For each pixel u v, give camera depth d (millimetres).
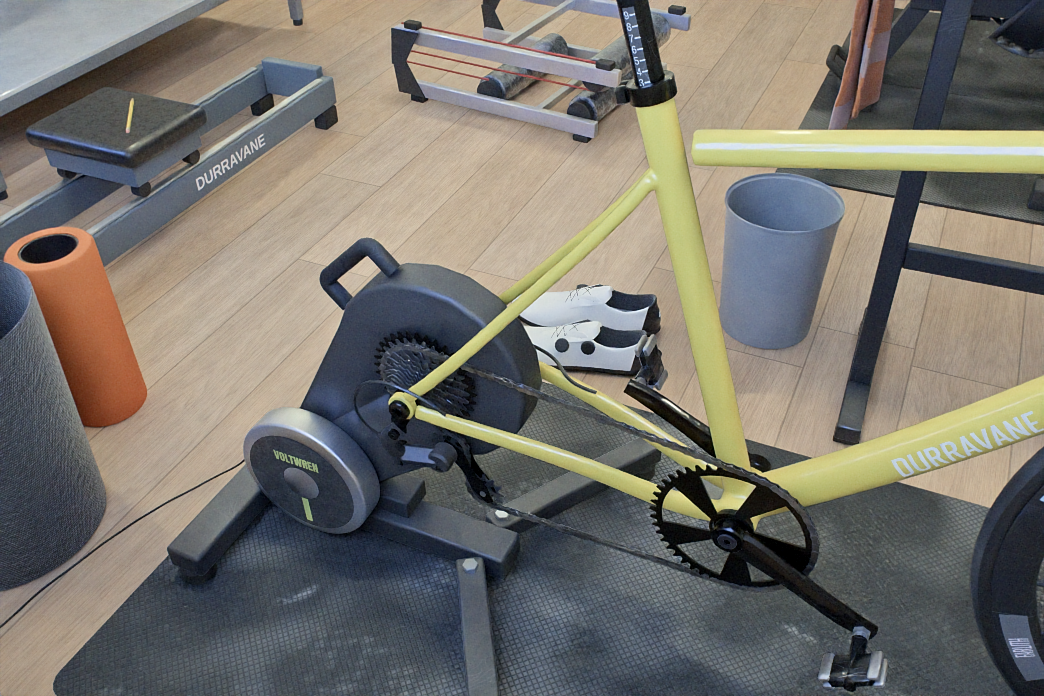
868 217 2178
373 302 1164
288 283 2019
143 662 1306
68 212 2128
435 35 2551
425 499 1528
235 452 1628
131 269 2073
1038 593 1364
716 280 1996
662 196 906
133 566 1442
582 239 1036
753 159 845
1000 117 2542
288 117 2419
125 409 1684
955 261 1479
